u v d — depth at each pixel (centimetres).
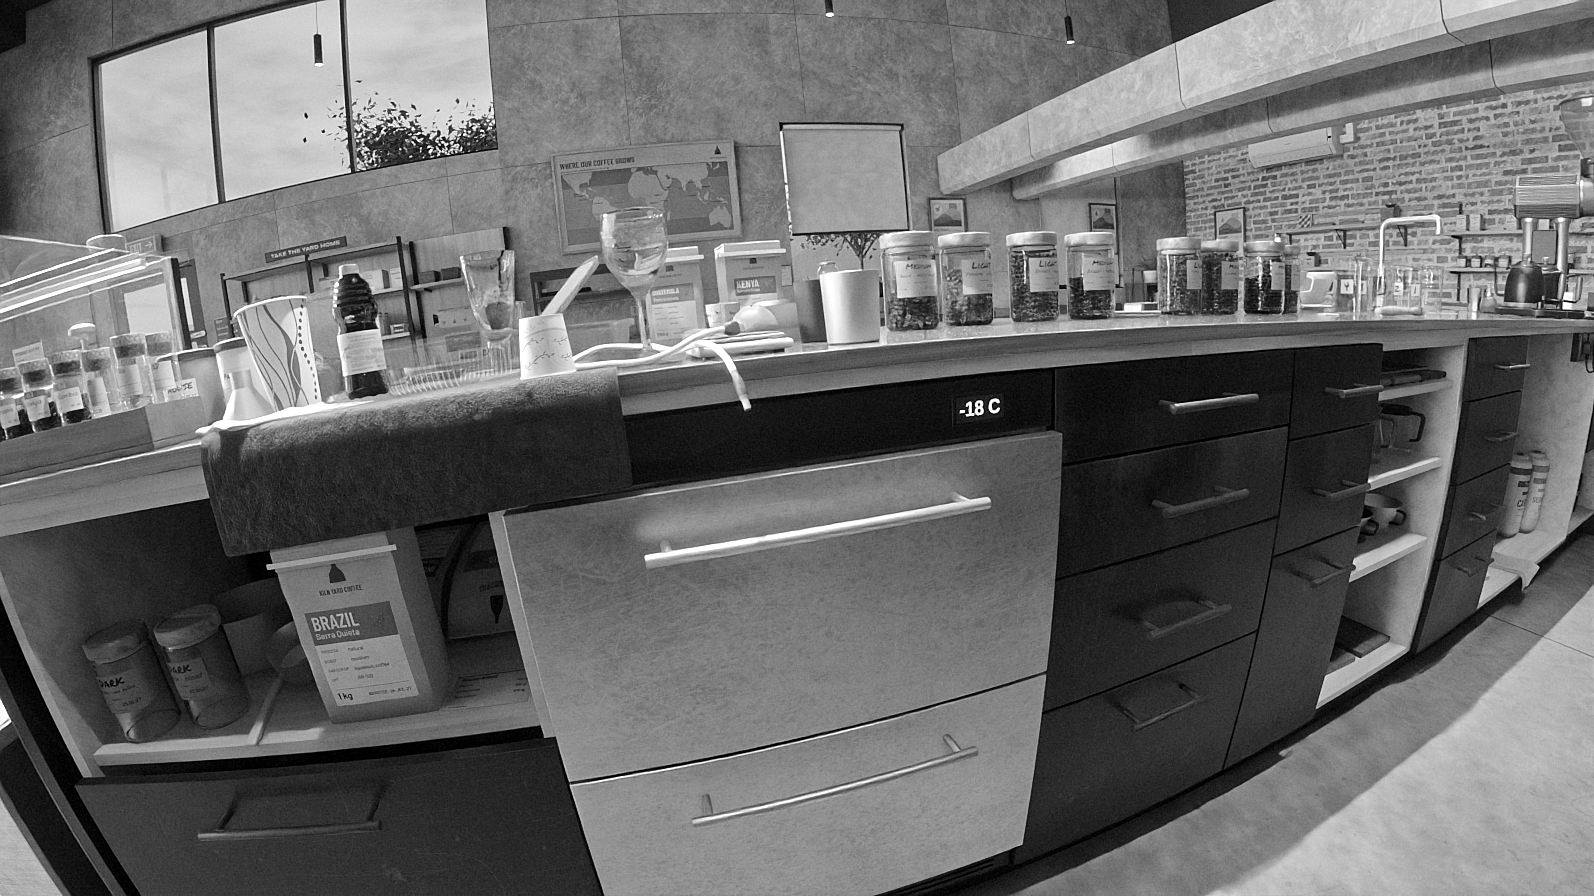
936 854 75.2
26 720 47.5
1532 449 139.8
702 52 459.6
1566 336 122.7
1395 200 362.4
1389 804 81.1
